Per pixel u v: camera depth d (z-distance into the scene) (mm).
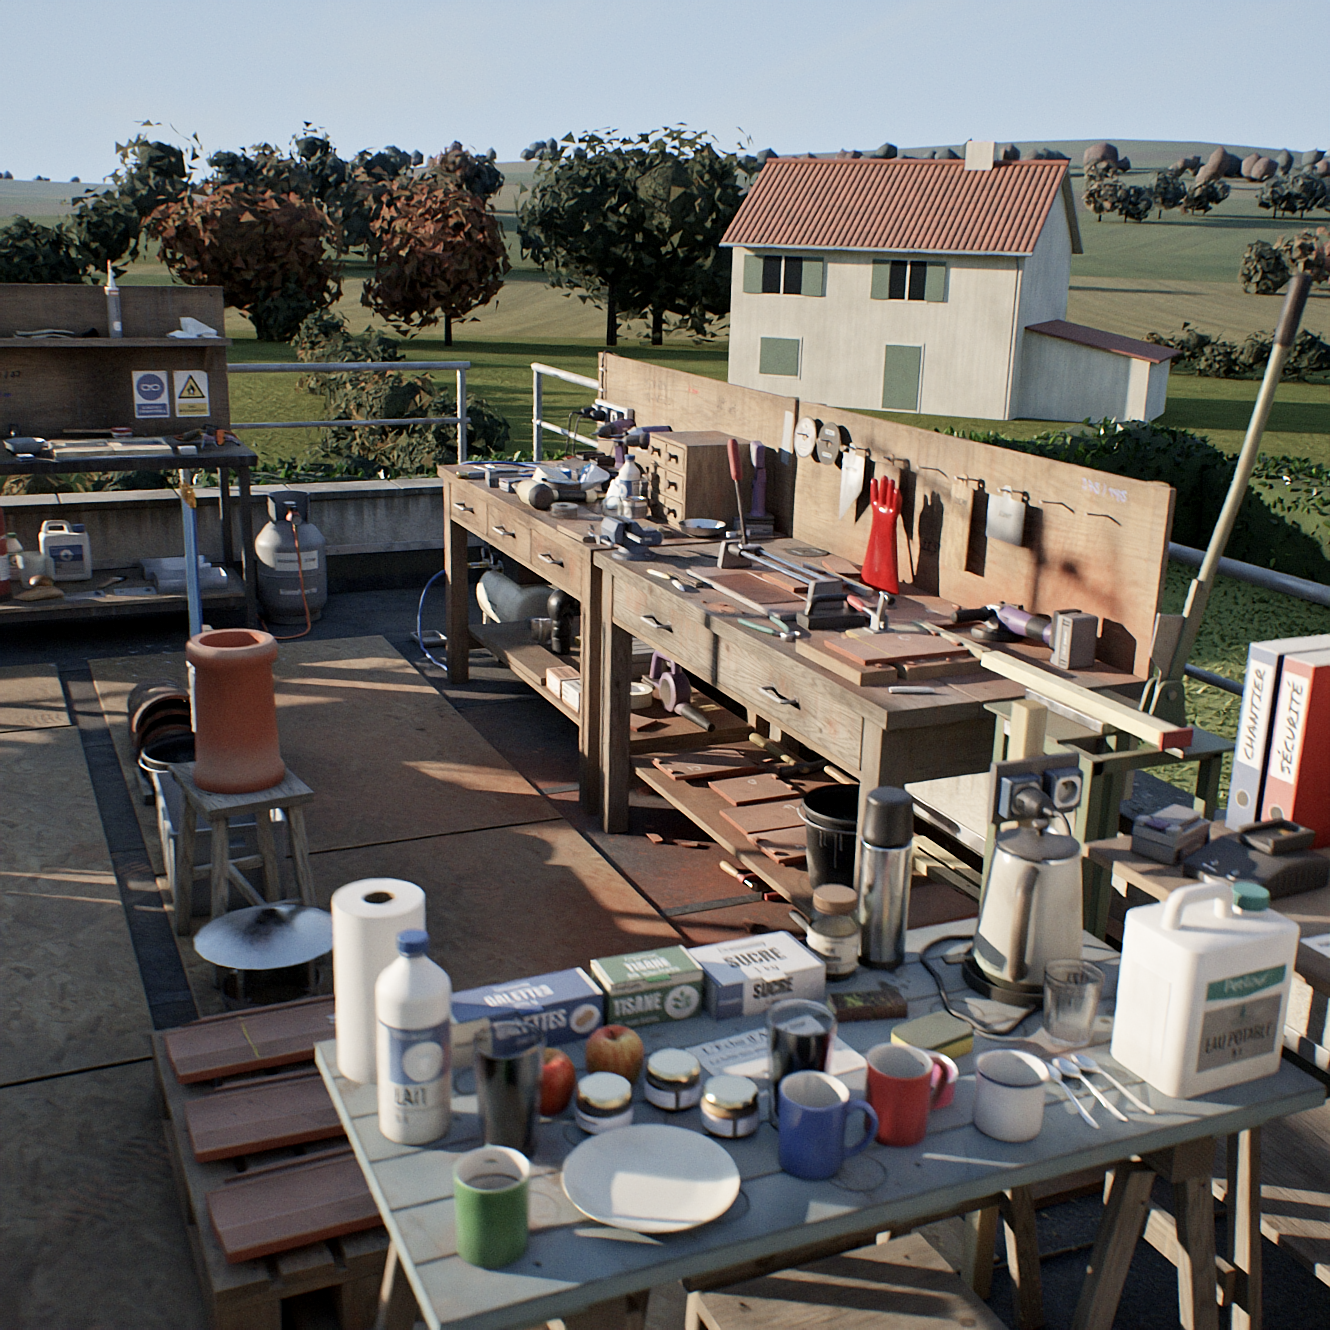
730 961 2165
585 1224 1683
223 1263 2500
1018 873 2152
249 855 4035
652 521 4961
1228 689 3577
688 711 4974
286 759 5177
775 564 4000
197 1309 2606
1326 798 2471
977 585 3901
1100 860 2459
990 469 3808
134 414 6751
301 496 6913
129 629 6724
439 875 4308
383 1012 1777
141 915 4045
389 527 7477
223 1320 2455
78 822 4611
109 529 6952
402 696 5876
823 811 3852
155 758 4593
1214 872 2328
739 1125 1831
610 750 4579
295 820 3686
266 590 6834
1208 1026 1938
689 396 5347
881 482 4049
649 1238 1663
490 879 4290
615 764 4599
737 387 5009
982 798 4085
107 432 6673
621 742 4587
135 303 6633
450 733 5476
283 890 4097
